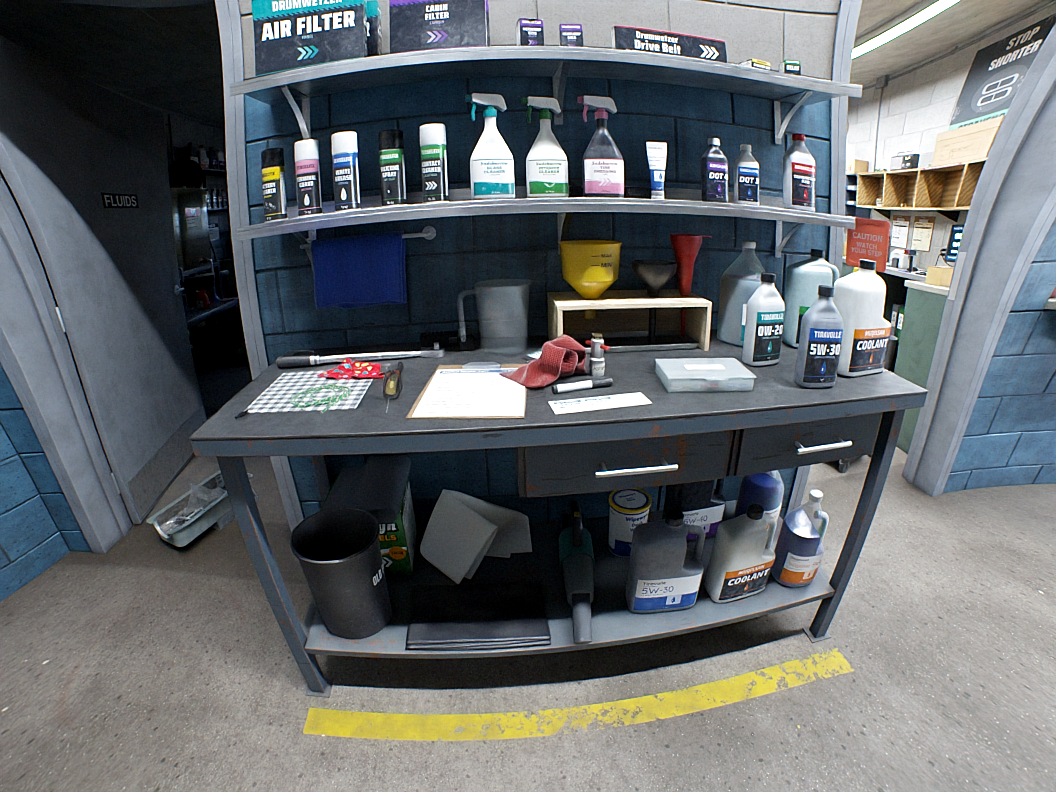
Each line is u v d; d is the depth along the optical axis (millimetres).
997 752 937
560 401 988
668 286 1452
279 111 1203
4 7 2231
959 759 920
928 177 3079
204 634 1352
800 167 1151
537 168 1151
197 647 1294
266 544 1025
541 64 1097
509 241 1385
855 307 984
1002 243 1494
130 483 1877
